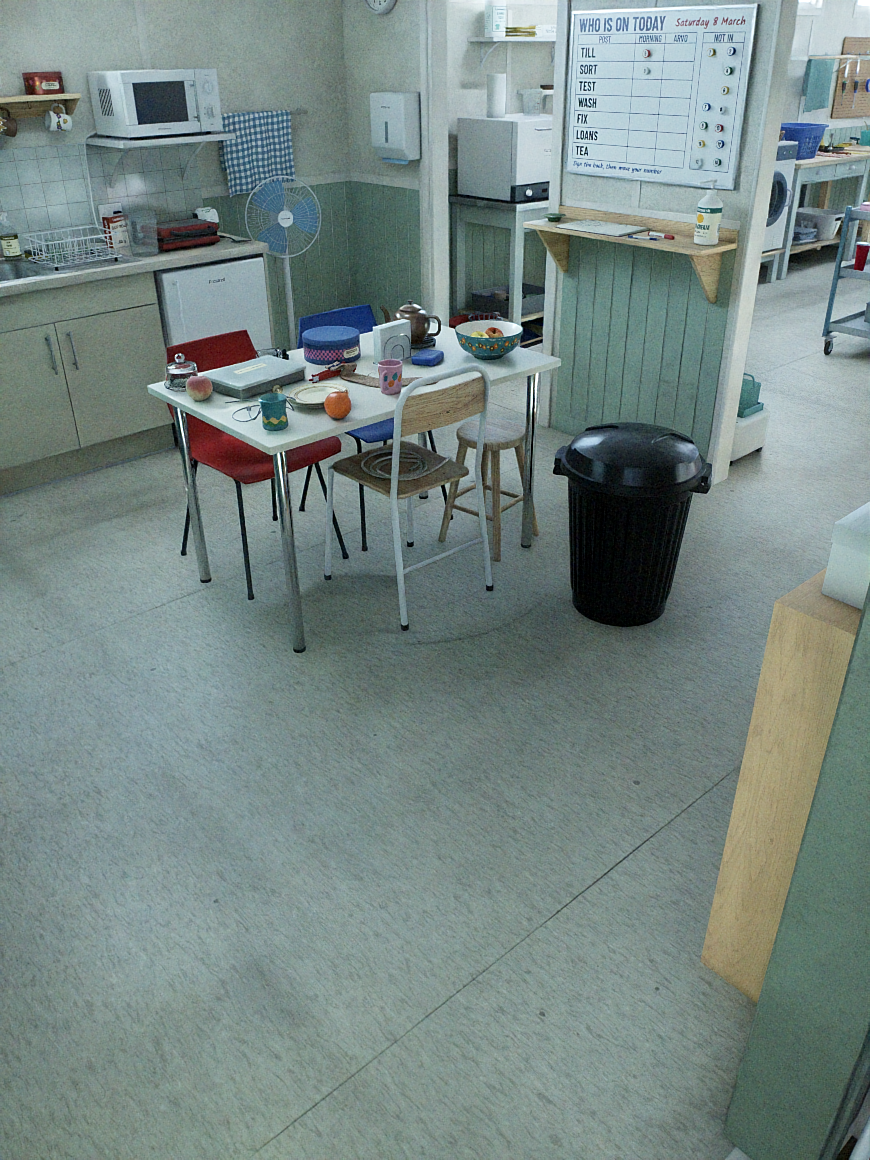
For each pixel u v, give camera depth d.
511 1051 1.783
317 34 4.743
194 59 4.380
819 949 1.309
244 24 4.474
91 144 4.155
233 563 3.503
